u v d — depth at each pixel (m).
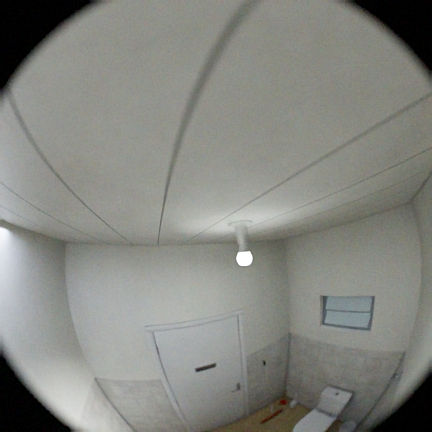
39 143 0.056
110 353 0.614
